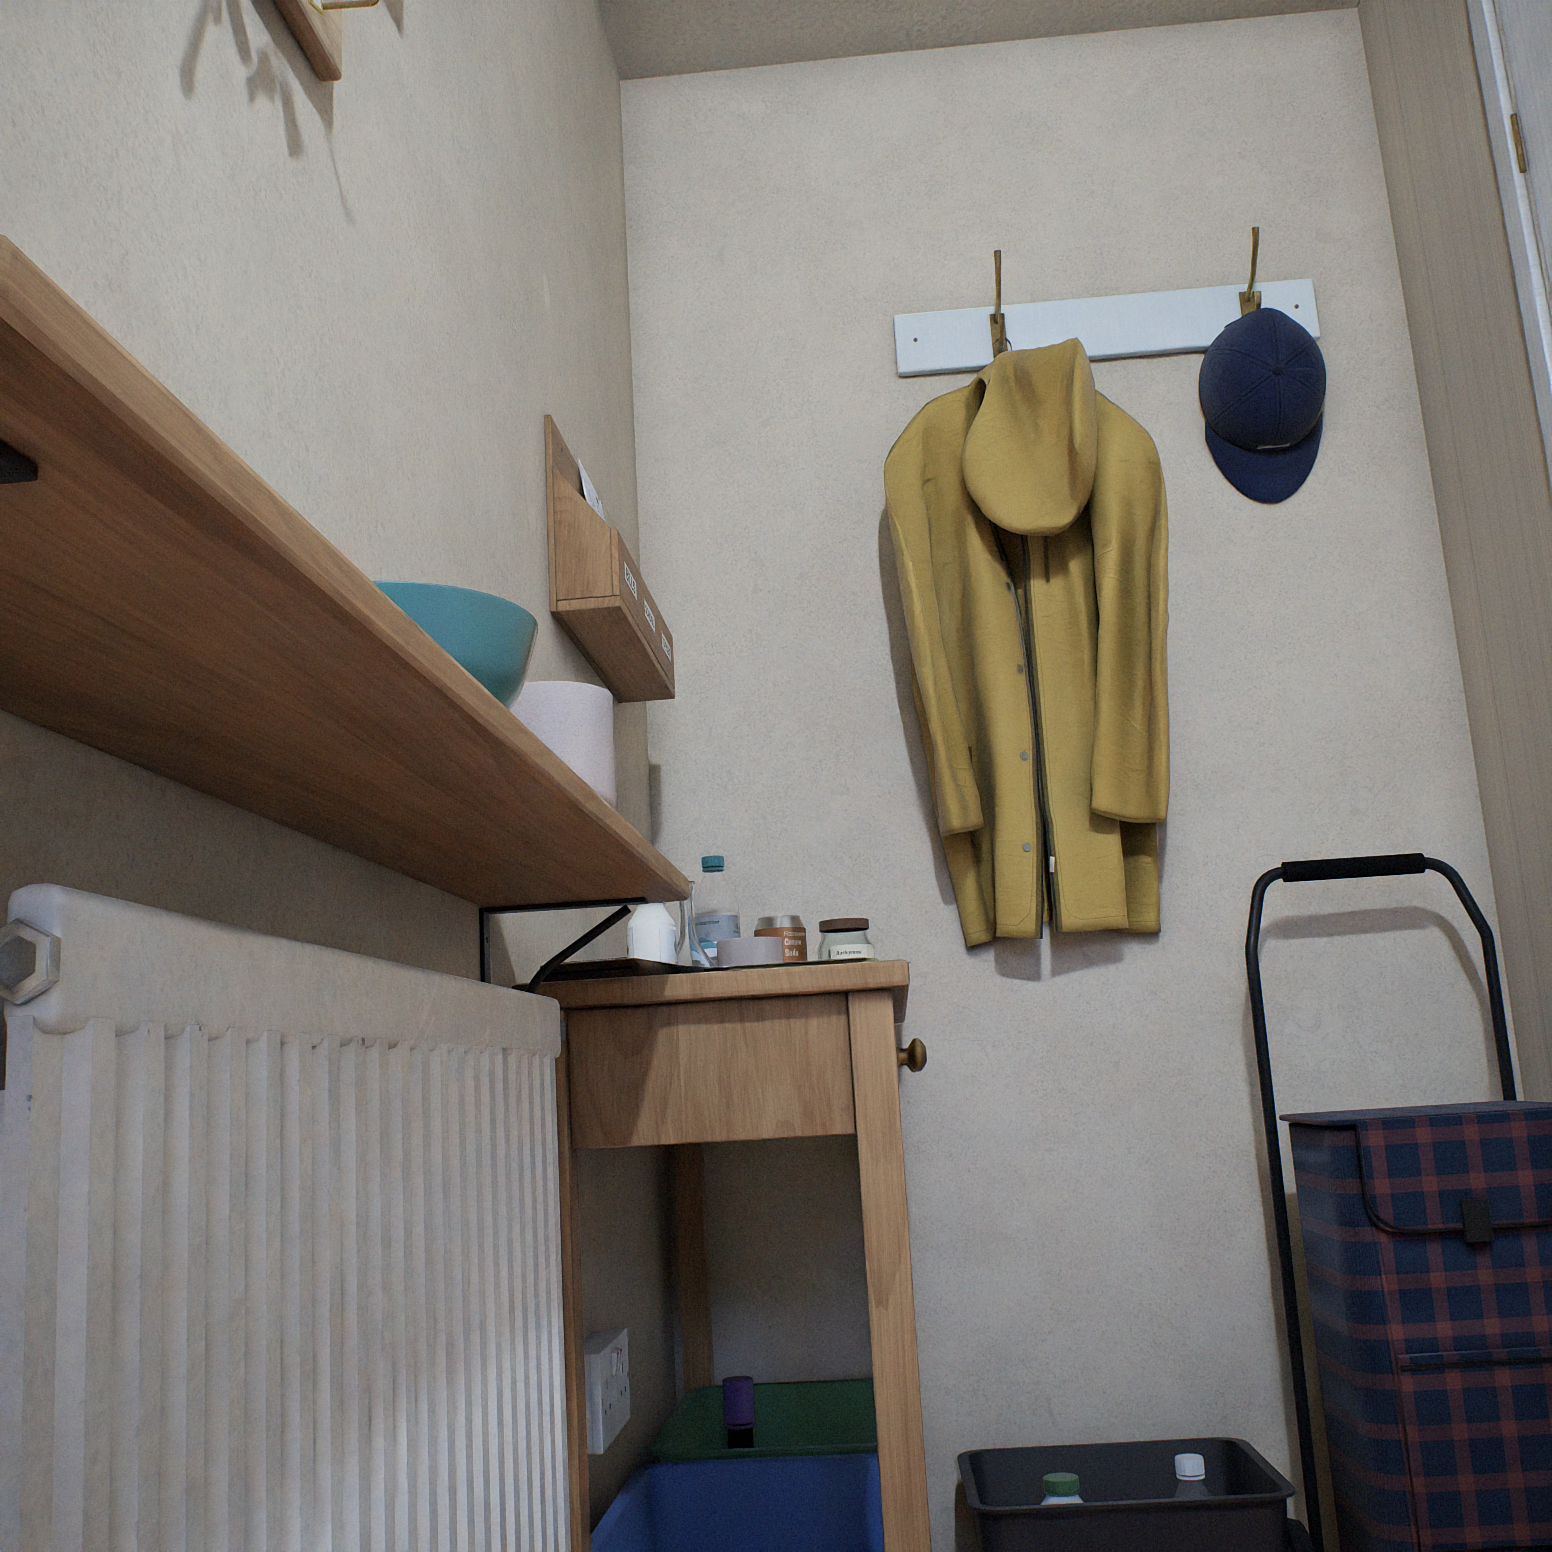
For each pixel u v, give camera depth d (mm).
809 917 2148
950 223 2332
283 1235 612
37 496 375
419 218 1198
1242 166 2312
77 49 665
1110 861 2065
